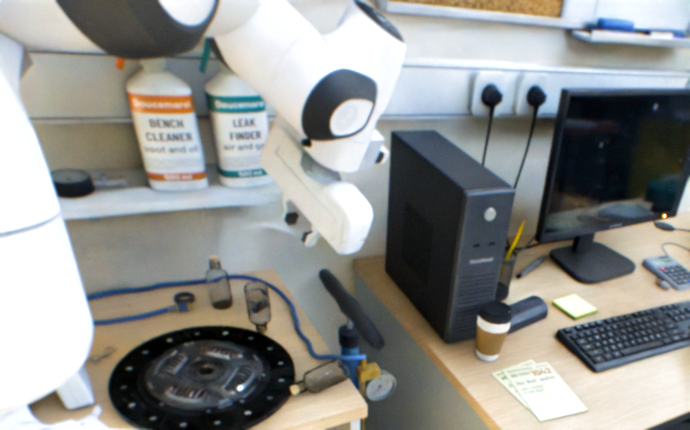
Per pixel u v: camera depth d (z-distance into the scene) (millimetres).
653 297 1349
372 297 1242
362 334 876
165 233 1031
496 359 1063
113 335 946
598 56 1285
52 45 271
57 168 882
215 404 834
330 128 614
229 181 926
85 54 784
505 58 1166
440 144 1016
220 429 806
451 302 1003
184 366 885
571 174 1154
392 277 1206
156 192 880
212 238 1083
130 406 815
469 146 1257
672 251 1573
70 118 820
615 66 1329
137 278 1056
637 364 1124
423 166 961
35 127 835
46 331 277
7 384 271
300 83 575
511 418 945
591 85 1280
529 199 1456
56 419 793
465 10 1044
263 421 852
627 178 1263
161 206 864
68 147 872
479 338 1021
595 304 1280
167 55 276
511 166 1356
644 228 1669
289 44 571
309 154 778
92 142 884
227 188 929
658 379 1096
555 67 1204
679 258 1545
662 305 1326
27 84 771
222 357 914
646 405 1028
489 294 1032
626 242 1571
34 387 284
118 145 905
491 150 1295
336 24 960
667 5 1283
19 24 254
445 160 957
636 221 1374
